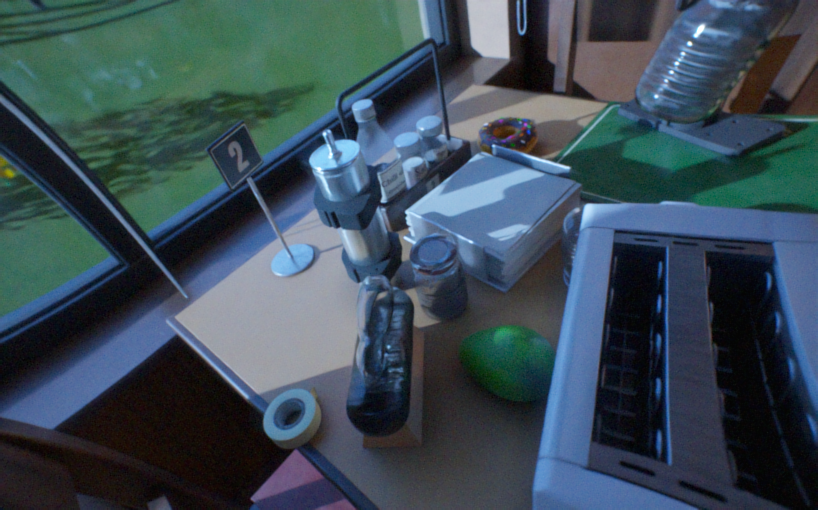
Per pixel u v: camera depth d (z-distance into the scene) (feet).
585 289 0.991
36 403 2.528
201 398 3.042
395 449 1.439
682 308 0.912
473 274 1.879
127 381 2.540
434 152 2.344
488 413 1.460
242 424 3.410
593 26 2.928
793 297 0.891
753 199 1.867
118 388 2.518
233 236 3.273
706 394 0.789
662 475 0.718
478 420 1.450
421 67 4.383
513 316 1.707
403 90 4.297
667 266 0.992
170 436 2.974
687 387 0.802
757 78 4.143
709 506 0.687
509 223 1.833
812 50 2.423
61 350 2.779
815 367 0.800
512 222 1.834
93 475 1.607
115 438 2.697
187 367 2.886
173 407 2.904
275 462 3.759
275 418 1.553
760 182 1.925
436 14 4.448
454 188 2.081
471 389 1.530
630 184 2.078
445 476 1.352
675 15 2.674
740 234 1.014
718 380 1.285
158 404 2.818
